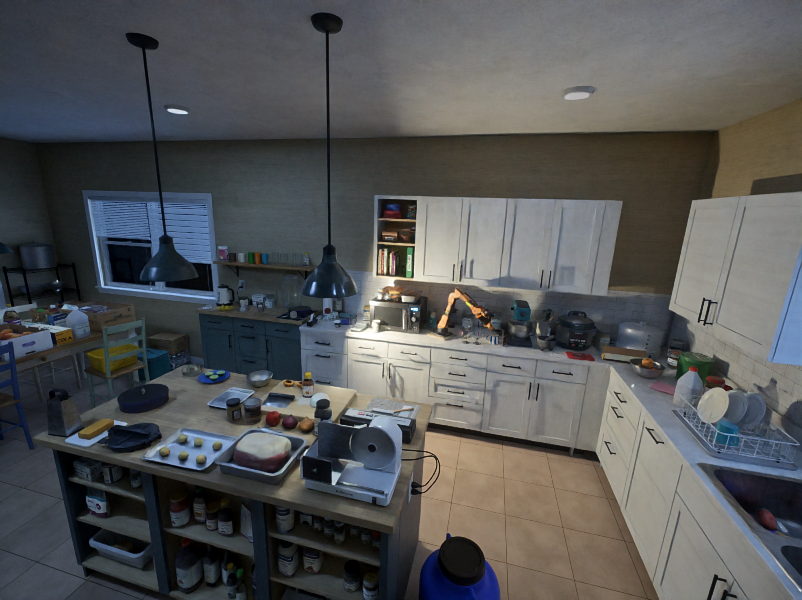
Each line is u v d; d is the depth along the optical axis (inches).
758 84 74.08
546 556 87.20
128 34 61.54
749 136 96.77
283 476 59.67
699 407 81.53
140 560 74.88
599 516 99.54
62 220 188.97
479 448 126.89
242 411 79.13
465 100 91.03
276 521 61.89
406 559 74.27
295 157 149.65
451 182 136.48
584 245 118.30
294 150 149.10
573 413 119.60
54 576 78.48
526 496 105.77
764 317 68.75
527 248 122.88
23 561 81.50
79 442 66.40
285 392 85.46
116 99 101.01
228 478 59.42
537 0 48.21
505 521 96.81
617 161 121.71
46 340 123.35
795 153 81.18
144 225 177.32
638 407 91.68
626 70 69.52
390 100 93.18
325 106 100.59
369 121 115.43
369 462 59.02
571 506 102.67
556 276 122.54
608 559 86.99
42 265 178.64
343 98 92.91
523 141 127.42
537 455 124.24
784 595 44.82
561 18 52.33
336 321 138.05
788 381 77.20
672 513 72.12
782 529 62.64
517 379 121.81
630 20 52.21
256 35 60.75
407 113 104.68
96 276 190.88
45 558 82.36
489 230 124.67
